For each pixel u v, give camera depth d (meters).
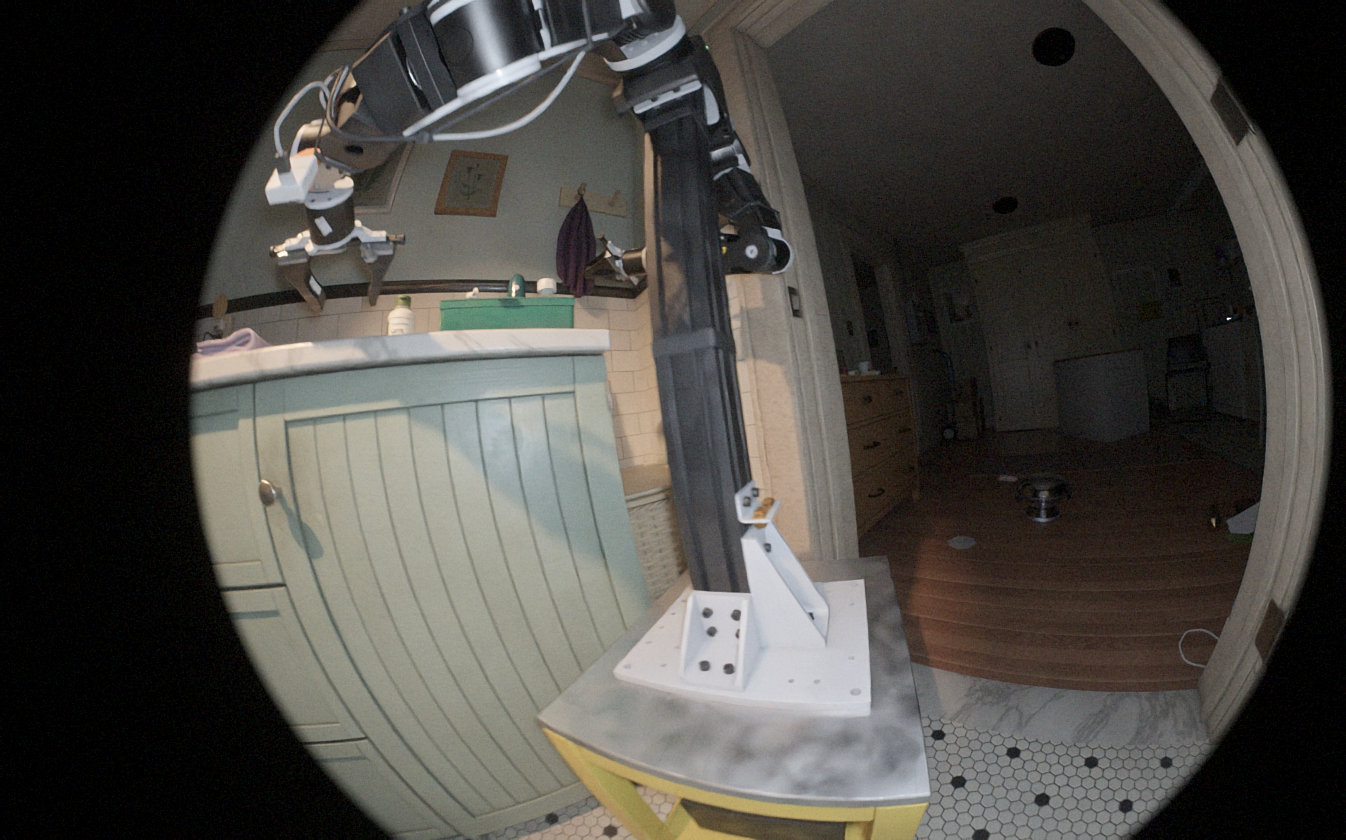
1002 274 3.192
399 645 0.180
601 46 0.191
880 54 1.019
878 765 0.127
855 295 2.386
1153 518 0.740
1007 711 0.384
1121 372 1.807
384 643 0.165
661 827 0.183
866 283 4.853
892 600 0.329
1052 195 2.096
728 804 0.127
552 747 0.268
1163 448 1.276
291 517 0.112
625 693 0.218
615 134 1.091
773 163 0.681
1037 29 0.577
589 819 0.243
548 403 0.382
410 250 0.579
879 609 0.317
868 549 1.380
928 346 3.739
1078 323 2.618
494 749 0.208
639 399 1.127
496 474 0.323
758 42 0.731
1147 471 1.124
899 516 1.695
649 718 0.189
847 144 1.790
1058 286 2.721
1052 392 2.940
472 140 0.665
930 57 0.983
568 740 0.159
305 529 0.126
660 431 1.066
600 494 0.415
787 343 0.648
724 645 0.275
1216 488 0.597
